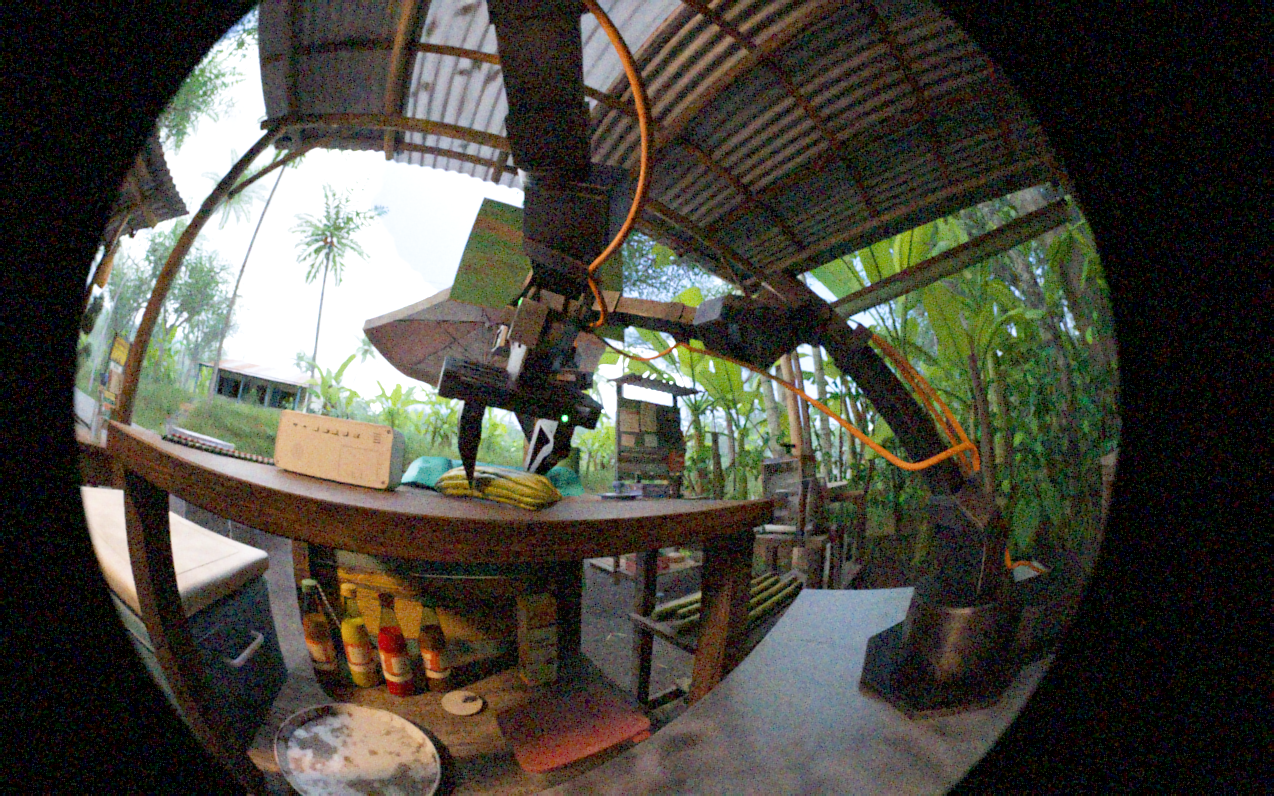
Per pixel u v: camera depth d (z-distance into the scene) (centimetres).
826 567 105.1
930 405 14.7
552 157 13.3
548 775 18.6
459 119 87.8
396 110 70.0
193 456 7.8
